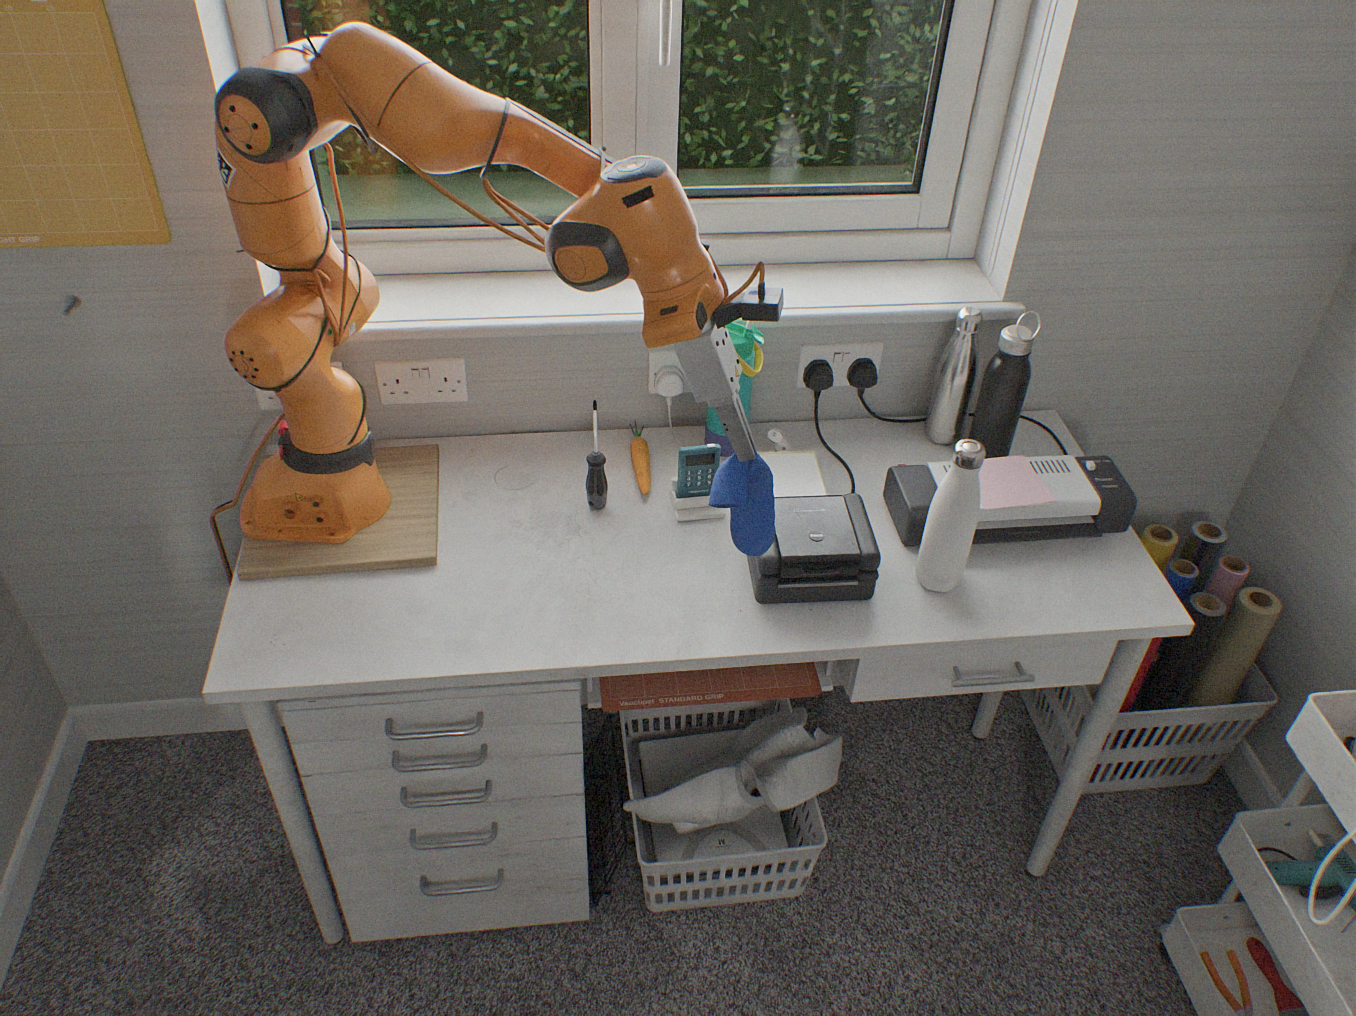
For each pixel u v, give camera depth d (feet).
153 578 6.752
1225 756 7.344
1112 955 6.637
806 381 6.289
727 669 5.645
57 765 7.071
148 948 6.445
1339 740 4.808
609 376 6.218
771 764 6.721
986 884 6.968
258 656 4.998
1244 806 7.489
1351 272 6.317
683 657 5.089
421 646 5.080
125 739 7.566
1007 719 7.989
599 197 3.910
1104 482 5.786
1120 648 5.672
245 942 6.494
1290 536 6.961
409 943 6.529
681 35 5.643
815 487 5.824
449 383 6.081
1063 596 5.489
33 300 5.499
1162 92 5.538
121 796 7.220
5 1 4.622
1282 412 6.973
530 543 5.642
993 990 6.444
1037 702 8.098
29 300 5.496
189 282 5.541
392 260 6.130
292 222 4.579
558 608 5.298
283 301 4.806
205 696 4.843
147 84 4.913
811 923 6.725
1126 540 5.830
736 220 6.282
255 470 6.330
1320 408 6.629
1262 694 7.062
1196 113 5.634
